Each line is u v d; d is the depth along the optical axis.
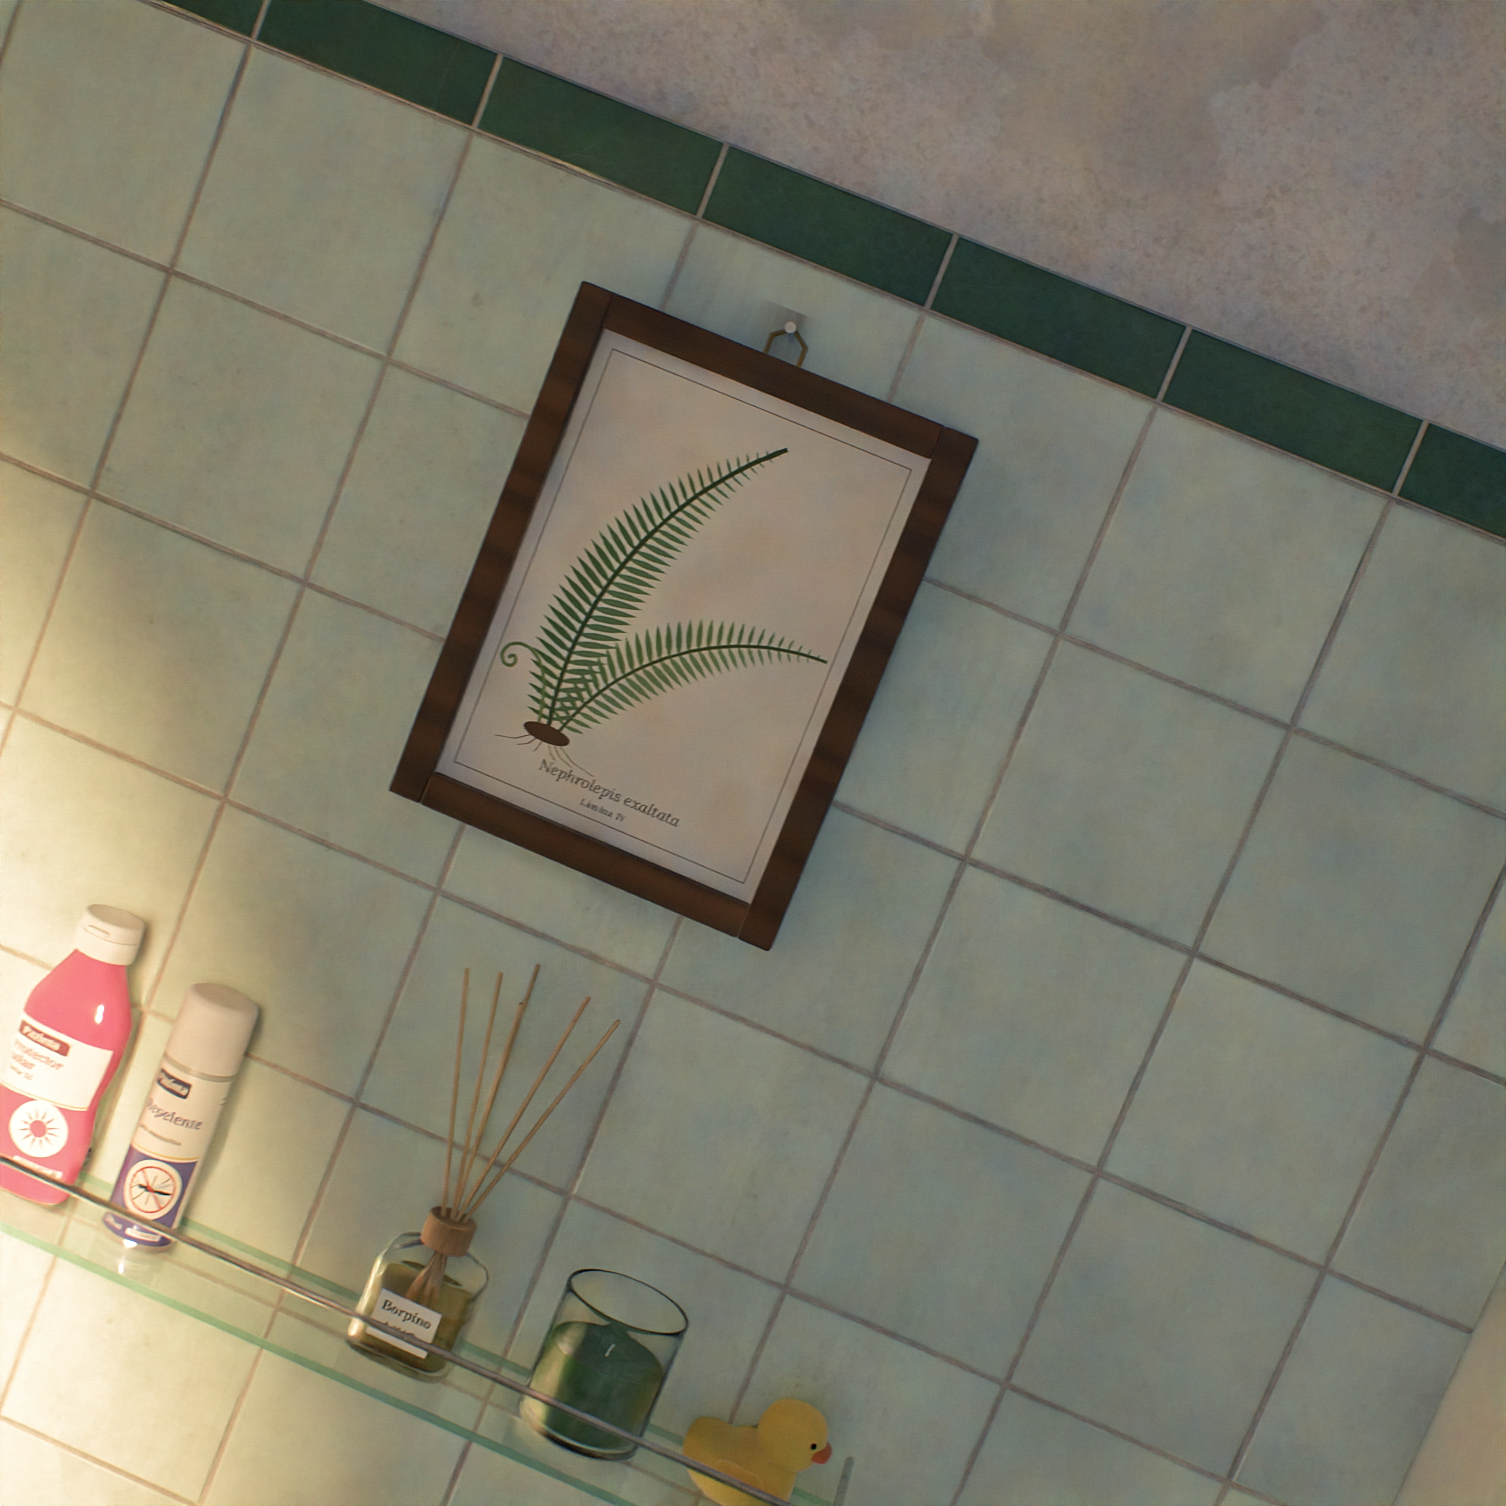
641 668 1.688
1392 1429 1.683
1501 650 1.621
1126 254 1.634
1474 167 1.600
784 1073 1.712
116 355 1.722
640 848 1.701
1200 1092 1.676
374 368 1.699
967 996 1.690
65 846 1.763
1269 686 1.643
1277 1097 1.670
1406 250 1.611
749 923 1.686
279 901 1.747
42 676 1.753
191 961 1.760
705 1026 1.716
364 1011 1.747
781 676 1.676
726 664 1.680
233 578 1.727
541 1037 1.732
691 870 1.698
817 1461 1.646
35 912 1.771
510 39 1.672
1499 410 1.614
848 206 1.646
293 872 1.743
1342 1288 1.677
